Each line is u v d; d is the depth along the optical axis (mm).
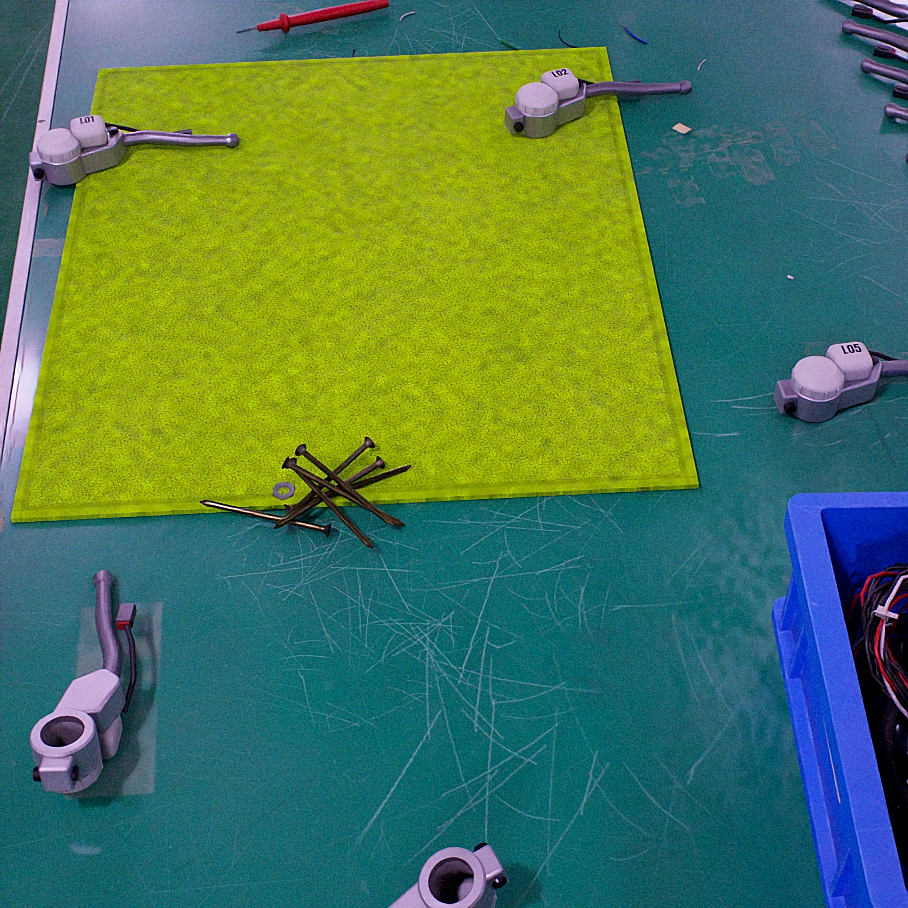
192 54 1214
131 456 909
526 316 988
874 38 1203
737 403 938
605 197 1072
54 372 960
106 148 1089
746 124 1137
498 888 685
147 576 853
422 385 946
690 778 760
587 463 899
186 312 996
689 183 1089
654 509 881
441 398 938
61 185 1091
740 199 1076
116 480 896
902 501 746
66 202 1086
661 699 792
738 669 804
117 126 1111
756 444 914
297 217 1062
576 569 851
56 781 723
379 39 1224
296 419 928
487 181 1087
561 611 832
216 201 1076
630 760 767
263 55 1211
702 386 949
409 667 808
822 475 896
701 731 778
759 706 788
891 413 930
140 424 927
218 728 784
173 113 1151
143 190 1086
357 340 975
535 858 731
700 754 769
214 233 1052
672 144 1122
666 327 986
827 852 716
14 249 2282
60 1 1271
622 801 752
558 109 1115
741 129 1133
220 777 764
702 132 1131
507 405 933
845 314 992
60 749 726
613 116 1139
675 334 982
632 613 830
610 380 947
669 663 807
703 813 746
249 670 808
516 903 716
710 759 767
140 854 736
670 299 1005
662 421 922
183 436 920
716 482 894
